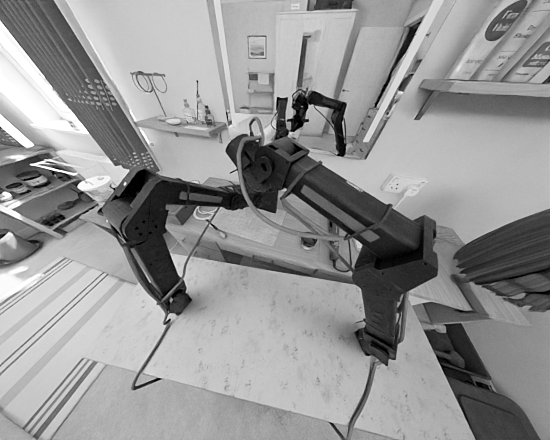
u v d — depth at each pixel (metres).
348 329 0.421
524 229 0.364
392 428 0.305
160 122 0.678
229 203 0.426
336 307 0.460
